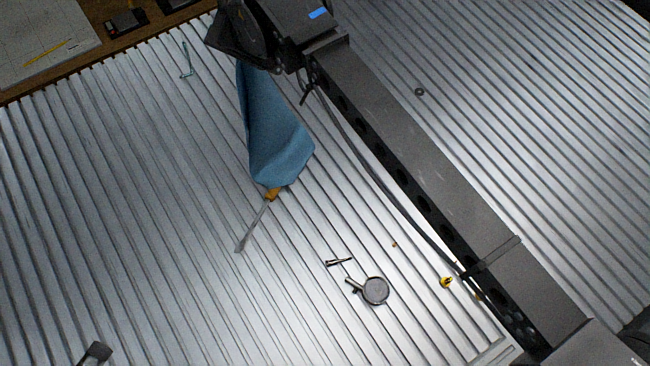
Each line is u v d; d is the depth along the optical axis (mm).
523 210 930
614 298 851
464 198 296
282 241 893
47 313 826
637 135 1015
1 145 983
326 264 859
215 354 798
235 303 850
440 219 299
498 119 1035
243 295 845
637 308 843
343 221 926
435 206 295
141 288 849
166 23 1243
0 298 837
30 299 848
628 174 980
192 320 824
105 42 1210
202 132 1018
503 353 774
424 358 808
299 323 824
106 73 1082
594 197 944
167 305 835
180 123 1028
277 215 918
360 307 838
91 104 1034
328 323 825
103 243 887
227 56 1108
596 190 952
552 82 1079
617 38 1154
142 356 795
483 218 290
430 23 1168
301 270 868
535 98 1064
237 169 964
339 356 800
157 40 1138
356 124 347
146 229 901
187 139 996
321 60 349
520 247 281
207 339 810
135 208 921
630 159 991
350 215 920
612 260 884
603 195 955
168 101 1055
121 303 837
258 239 895
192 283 854
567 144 1010
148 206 936
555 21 1168
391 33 1142
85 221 910
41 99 1039
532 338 270
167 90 1054
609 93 1067
